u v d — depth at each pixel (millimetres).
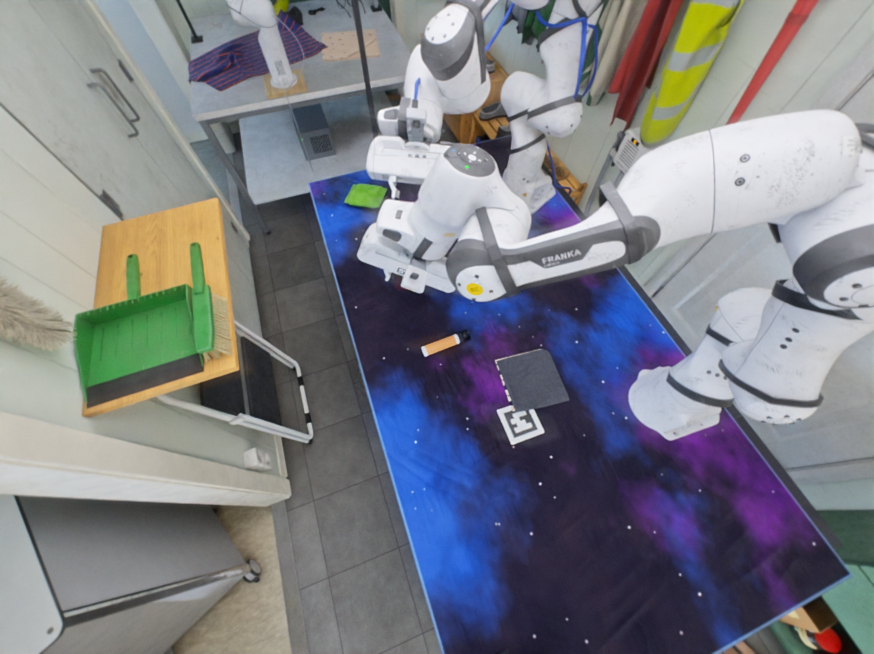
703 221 368
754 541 764
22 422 544
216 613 1337
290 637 1300
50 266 703
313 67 1764
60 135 852
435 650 1284
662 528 777
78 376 686
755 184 330
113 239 874
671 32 1299
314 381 1787
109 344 730
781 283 542
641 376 934
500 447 862
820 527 779
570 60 861
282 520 1485
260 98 1631
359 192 1249
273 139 2380
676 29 1279
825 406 1212
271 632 1310
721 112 1227
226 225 1903
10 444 517
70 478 624
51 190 769
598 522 784
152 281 811
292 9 1960
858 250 315
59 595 689
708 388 698
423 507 799
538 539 768
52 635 632
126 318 760
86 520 875
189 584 1000
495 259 431
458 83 640
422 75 686
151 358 713
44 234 714
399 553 1431
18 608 651
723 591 722
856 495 1199
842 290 337
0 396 536
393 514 1498
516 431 880
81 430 654
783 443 1387
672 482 822
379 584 1381
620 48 1433
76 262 775
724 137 342
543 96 923
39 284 666
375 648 1288
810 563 744
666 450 857
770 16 1023
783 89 1049
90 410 666
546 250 408
